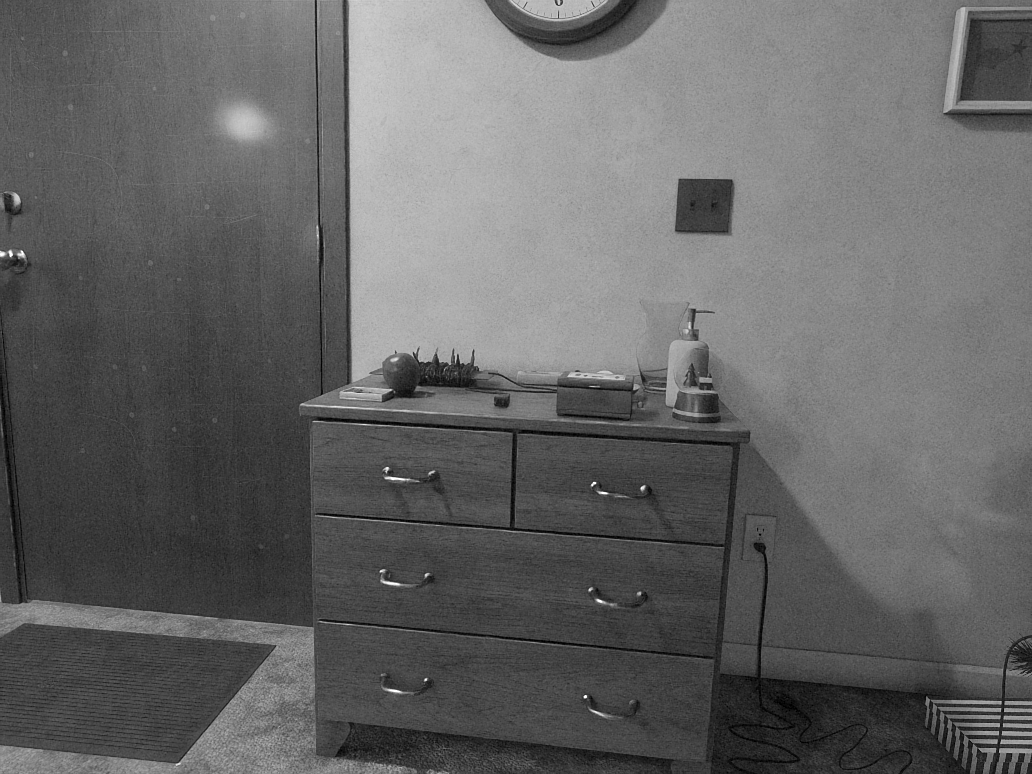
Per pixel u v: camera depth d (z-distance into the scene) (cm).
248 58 155.1
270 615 177.8
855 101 141.1
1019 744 131.6
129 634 172.0
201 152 160.0
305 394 166.6
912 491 152.4
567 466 114.5
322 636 125.5
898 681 158.9
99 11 157.6
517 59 148.0
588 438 113.3
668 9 142.7
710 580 114.6
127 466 175.9
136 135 161.3
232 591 178.0
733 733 142.2
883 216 144.0
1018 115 137.8
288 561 174.6
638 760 133.4
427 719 125.6
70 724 137.9
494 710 123.6
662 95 145.5
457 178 153.7
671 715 119.5
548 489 115.6
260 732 137.7
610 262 152.5
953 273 144.1
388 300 160.2
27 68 162.0
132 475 176.1
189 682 152.8
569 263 153.7
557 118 148.9
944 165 141.0
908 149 141.3
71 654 162.1
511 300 156.6
